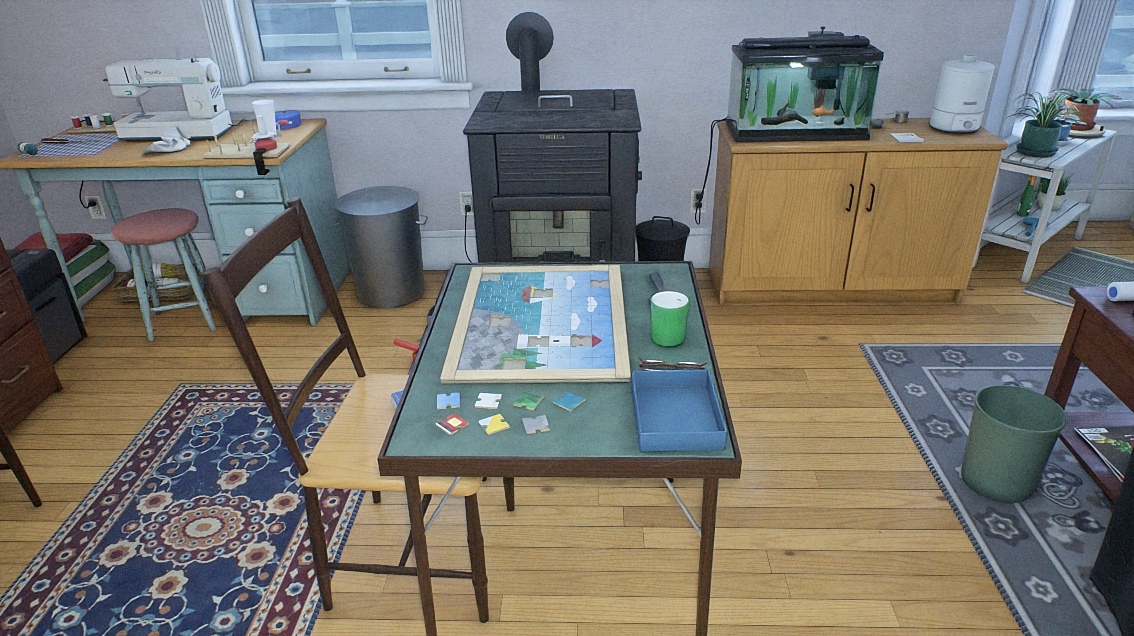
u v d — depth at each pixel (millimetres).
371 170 3514
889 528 2168
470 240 3645
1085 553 2058
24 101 3424
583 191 2810
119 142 3122
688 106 3314
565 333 1704
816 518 2210
